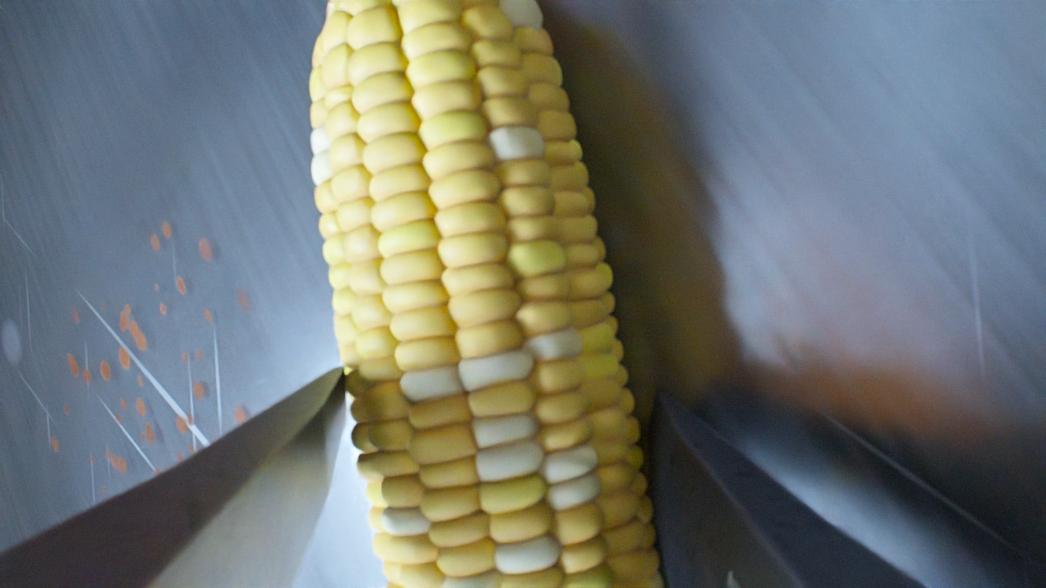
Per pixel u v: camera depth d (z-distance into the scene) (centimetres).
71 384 24.8
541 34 12.9
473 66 11.8
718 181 13.5
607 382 12.1
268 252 19.7
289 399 11.2
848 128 12.4
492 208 11.4
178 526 7.9
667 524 11.7
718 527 9.9
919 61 11.8
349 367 12.6
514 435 11.1
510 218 11.6
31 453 26.3
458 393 11.4
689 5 13.7
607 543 11.5
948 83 11.6
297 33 19.0
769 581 8.5
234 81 20.3
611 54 14.6
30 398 26.2
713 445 10.9
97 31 23.7
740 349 13.4
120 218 23.2
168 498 8.4
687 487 10.9
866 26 12.2
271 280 19.7
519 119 11.8
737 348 13.4
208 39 20.9
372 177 11.9
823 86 12.6
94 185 23.9
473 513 11.2
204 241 21.1
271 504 9.7
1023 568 11.2
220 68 20.6
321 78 12.7
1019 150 11.2
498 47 12.0
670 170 14.0
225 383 20.7
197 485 8.7
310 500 11.2
